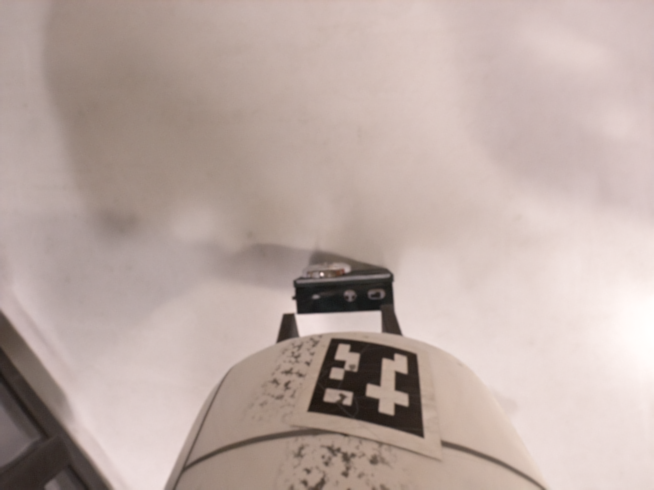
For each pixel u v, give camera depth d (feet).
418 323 0.484
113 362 0.574
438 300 0.478
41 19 0.561
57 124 0.567
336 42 0.482
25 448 0.512
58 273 0.583
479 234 0.464
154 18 0.527
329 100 0.488
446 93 0.461
